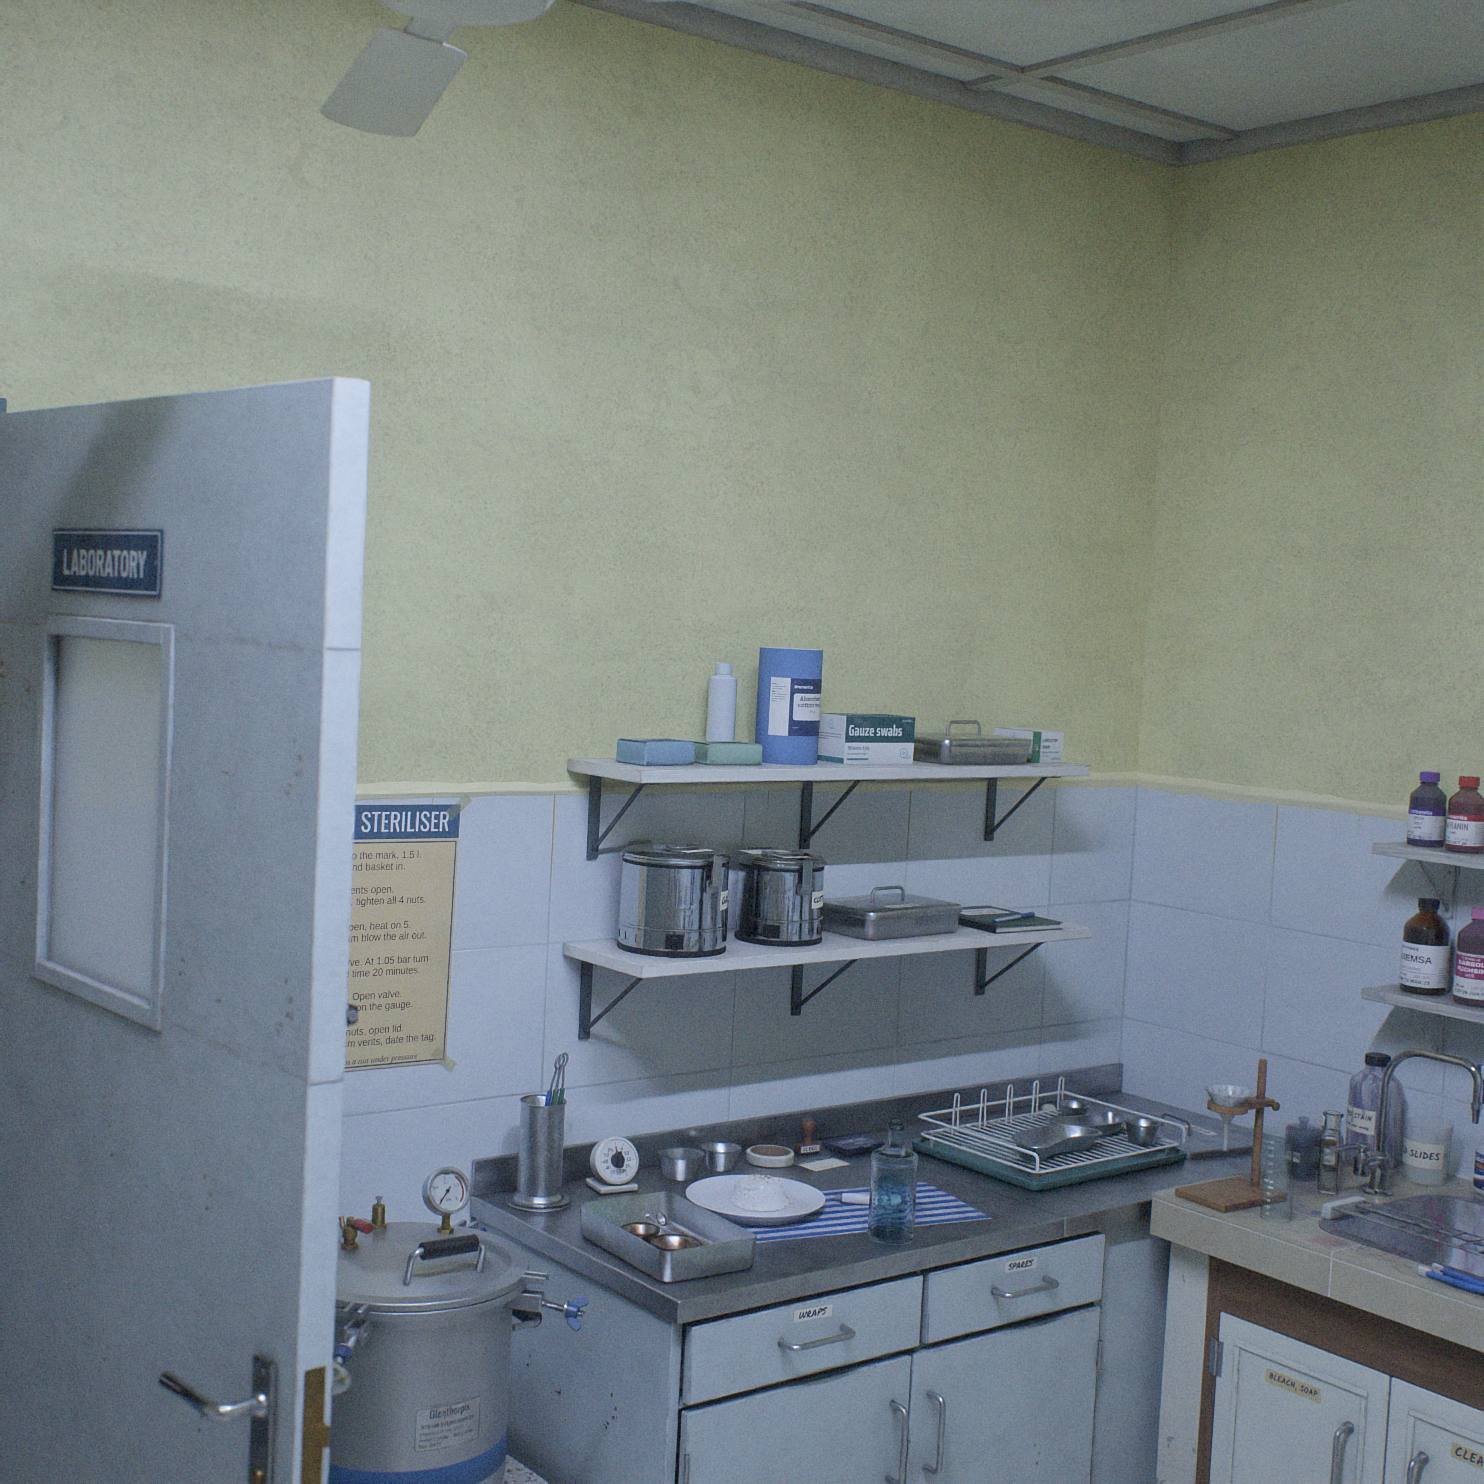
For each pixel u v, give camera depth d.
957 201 3.783
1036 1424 3.320
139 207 2.819
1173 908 4.151
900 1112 3.852
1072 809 4.108
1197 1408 3.414
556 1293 3.087
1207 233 4.095
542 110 3.209
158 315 2.848
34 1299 2.458
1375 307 3.780
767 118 3.491
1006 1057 4.047
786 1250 3.072
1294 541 3.925
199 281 2.881
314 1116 1.950
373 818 3.112
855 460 3.681
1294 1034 3.914
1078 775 3.808
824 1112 3.730
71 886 2.413
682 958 3.250
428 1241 2.679
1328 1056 3.852
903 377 3.734
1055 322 3.976
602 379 3.323
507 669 3.255
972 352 3.839
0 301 2.713
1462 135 3.638
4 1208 2.531
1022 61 3.576
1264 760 3.982
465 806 3.215
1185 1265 3.433
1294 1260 3.198
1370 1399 3.145
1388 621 3.760
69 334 2.774
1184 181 4.139
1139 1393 3.512
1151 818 4.196
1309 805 3.885
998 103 3.784
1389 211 3.756
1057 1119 3.737
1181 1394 3.441
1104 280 4.051
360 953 3.118
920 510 3.791
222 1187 2.079
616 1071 3.445
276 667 1.987
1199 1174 3.626
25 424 2.467
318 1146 1.956
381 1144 3.171
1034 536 3.989
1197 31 3.309
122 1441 2.267
